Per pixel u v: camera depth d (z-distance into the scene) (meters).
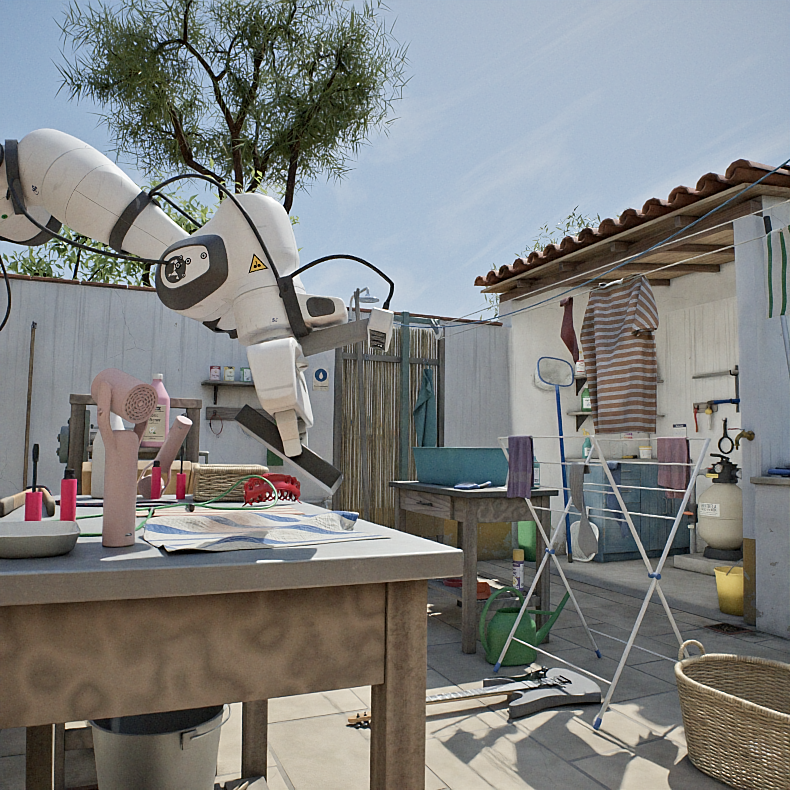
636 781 1.775
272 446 0.713
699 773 1.811
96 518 0.963
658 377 6.198
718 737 1.750
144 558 0.635
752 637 3.171
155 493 1.322
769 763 1.610
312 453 0.713
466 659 2.855
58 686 0.588
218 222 0.764
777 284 2.066
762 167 3.371
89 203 0.832
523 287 5.567
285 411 0.693
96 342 4.370
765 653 2.911
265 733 1.422
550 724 2.167
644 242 4.281
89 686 0.599
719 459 5.514
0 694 0.569
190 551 0.685
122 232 0.860
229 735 2.049
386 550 0.716
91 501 1.242
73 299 4.329
